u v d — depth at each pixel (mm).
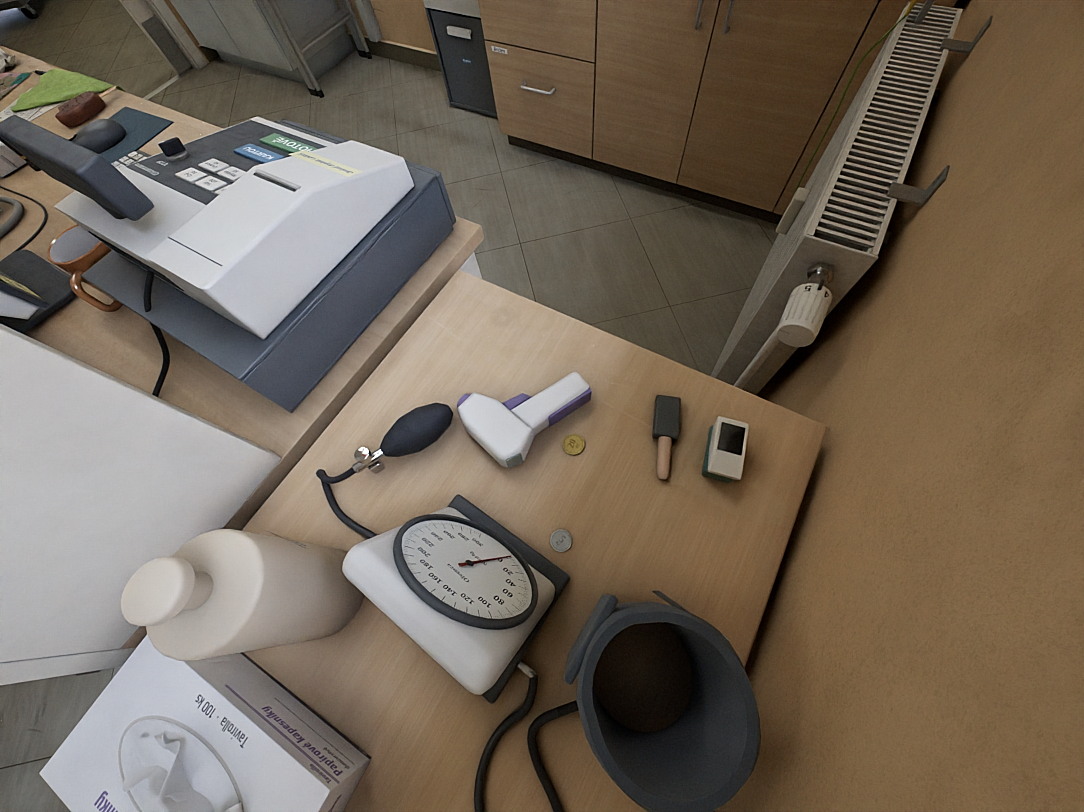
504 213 1716
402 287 607
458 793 353
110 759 327
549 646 394
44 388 287
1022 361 256
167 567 258
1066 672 158
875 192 579
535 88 1564
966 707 188
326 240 472
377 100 2174
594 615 334
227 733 327
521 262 1590
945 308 375
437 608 285
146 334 613
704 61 1216
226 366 451
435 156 1923
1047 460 208
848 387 506
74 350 613
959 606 216
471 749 365
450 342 557
